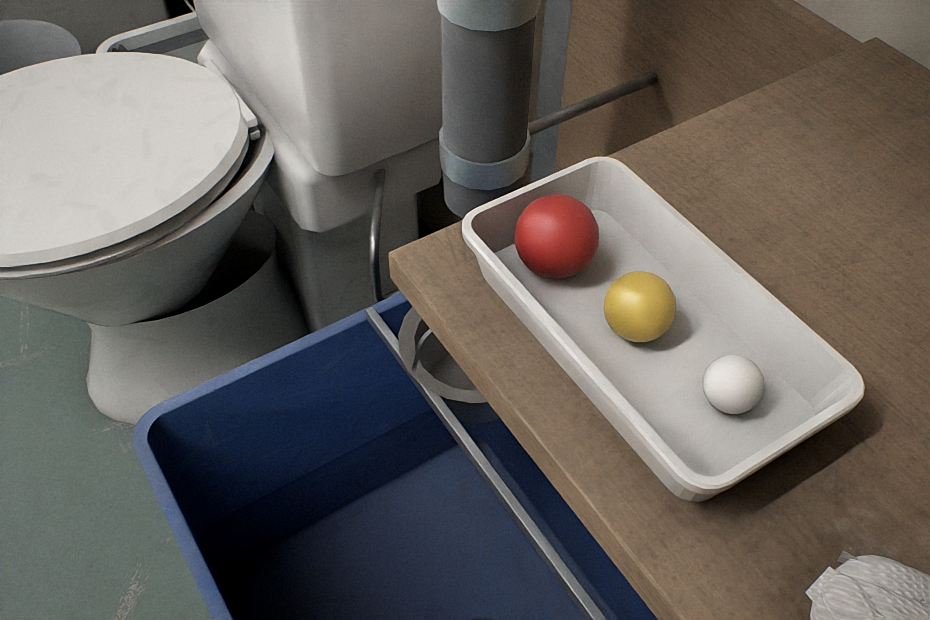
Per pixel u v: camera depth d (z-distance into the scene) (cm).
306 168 107.4
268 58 102.2
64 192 98.9
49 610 114.8
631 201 44.6
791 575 34.3
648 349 40.7
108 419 133.1
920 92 53.7
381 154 105.9
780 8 63.2
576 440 38.0
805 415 38.5
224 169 103.5
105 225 96.4
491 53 61.4
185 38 148.6
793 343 38.7
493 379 40.0
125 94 110.1
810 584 34.1
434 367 97.5
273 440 99.2
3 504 124.2
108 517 123.0
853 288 43.7
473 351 41.0
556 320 41.7
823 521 35.7
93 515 123.2
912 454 37.8
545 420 38.7
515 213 43.8
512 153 69.0
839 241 45.7
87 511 123.6
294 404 96.9
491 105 64.7
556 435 38.2
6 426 132.2
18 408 134.3
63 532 121.6
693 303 42.5
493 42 60.7
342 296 135.1
